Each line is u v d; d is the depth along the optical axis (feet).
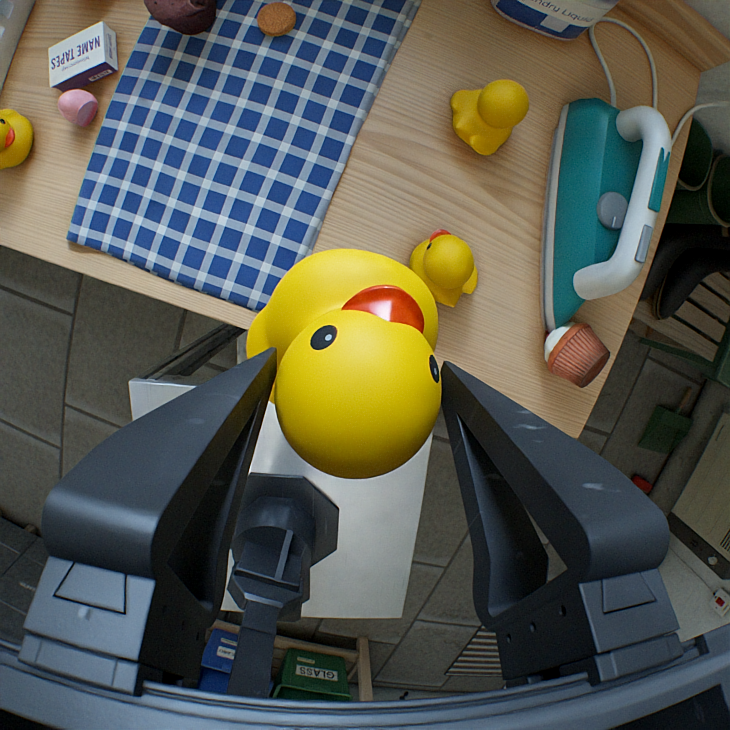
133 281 1.399
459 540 5.357
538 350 1.577
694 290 3.215
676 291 2.945
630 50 1.268
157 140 1.267
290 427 0.345
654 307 3.151
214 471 0.237
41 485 4.760
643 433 5.154
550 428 0.281
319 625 5.667
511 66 1.284
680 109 1.341
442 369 0.403
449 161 1.372
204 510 0.278
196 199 1.337
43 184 1.264
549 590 0.204
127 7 1.109
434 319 0.481
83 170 1.271
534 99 1.321
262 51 1.213
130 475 0.181
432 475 5.040
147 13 1.128
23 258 3.974
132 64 1.177
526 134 1.357
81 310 4.211
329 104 1.284
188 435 0.224
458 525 5.284
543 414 1.652
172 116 1.249
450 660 6.138
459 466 0.353
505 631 0.246
